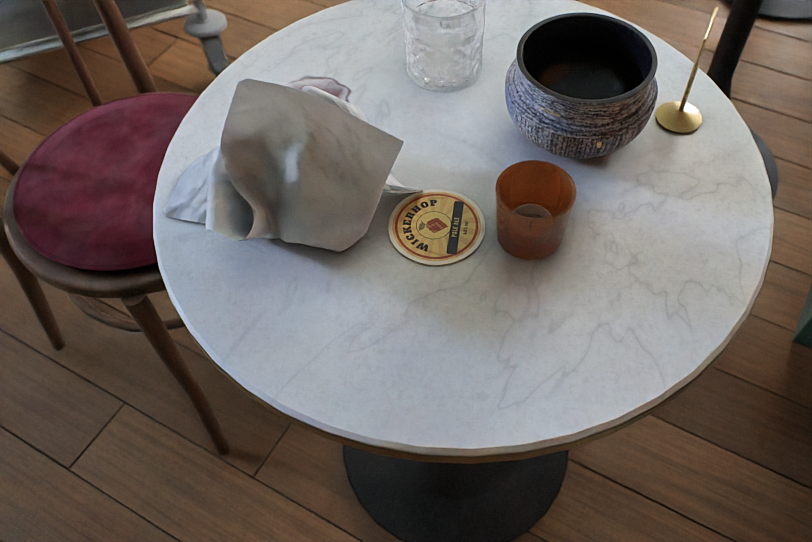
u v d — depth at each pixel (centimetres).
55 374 144.4
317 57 83.2
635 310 63.0
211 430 127.3
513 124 76.1
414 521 124.1
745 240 66.8
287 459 133.1
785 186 165.7
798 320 146.0
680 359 60.2
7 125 185.1
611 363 60.2
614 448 132.3
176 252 68.1
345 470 131.6
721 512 125.3
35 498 130.5
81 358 146.3
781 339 143.8
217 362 61.8
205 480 131.4
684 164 72.3
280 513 127.6
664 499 126.8
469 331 62.3
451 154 74.0
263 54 83.8
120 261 100.9
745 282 64.2
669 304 63.2
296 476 131.2
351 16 87.2
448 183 71.8
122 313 152.4
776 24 197.9
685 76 79.4
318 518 126.9
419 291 64.8
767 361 141.2
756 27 197.7
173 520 127.5
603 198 70.1
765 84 184.8
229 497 129.5
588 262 66.0
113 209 105.2
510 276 65.4
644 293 63.9
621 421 57.7
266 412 138.4
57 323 151.1
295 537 125.2
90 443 136.3
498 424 57.5
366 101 78.8
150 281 101.1
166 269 67.0
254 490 130.0
